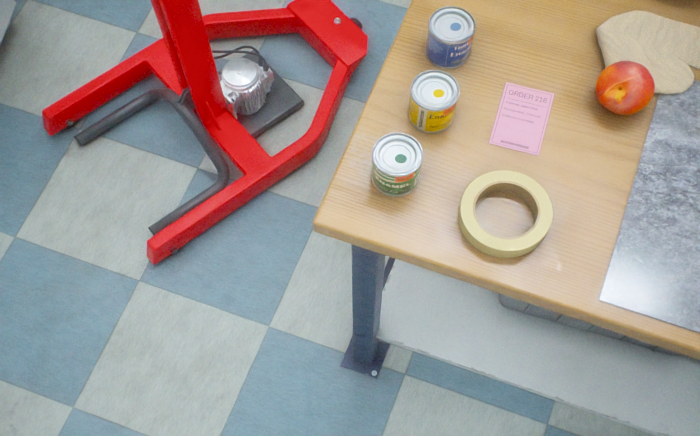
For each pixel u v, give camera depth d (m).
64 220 1.942
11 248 1.915
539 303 1.064
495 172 1.090
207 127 1.941
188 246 1.916
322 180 1.982
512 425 1.757
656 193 1.103
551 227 1.087
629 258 1.067
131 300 1.866
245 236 1.926
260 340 1.829
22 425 1.758
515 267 1.065
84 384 1.792
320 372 1.801
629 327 1.036
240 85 1.888
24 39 2.140
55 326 1.842
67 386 1.790
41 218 1.944
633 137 1.139
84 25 2.157
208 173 1.989
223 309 1.857
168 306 1.860
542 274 1.061
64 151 2.013
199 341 1.829
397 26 2.155
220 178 1.935
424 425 1.757
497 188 1.099
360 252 1.212
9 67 2.107
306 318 1.849
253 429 1.754
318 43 2.057
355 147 1.133
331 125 2.040
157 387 1.789
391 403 1.775
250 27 2.086
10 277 1.887
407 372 1.801
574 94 1.166
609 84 1.107
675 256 1.068
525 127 1.144
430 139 1.138
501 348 1.638
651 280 1.055
